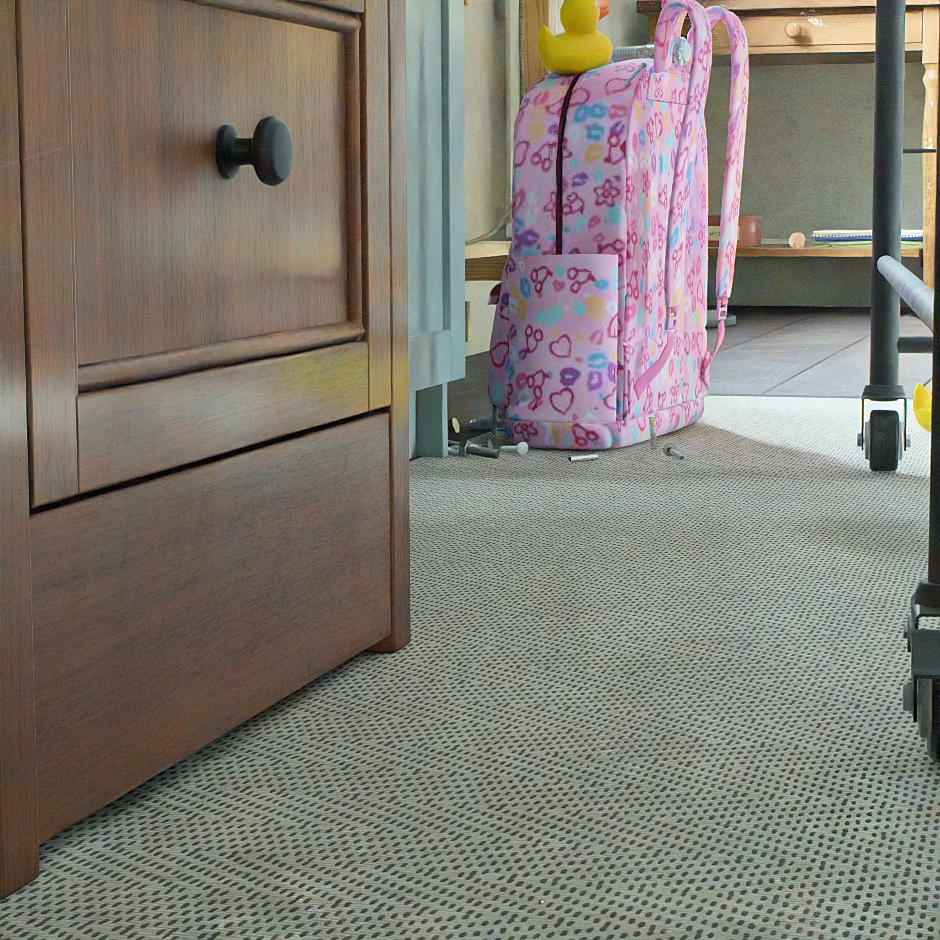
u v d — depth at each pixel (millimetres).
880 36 2244
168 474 1051
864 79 5754
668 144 2569
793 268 5840
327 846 974
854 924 867
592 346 2454
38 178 908
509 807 1035
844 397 3127
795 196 5836
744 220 5488
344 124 1289
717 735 1172
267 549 1171
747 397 3139
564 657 1372
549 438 2488
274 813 1027
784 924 867
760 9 5255
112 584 991
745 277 5877
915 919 872
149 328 1038
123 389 993
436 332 2327
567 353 2458
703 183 2709
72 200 943
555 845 974
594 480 2228
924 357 3969
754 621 1485
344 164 1291
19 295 895
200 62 1086
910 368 3718
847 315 5385
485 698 1261
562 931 860
